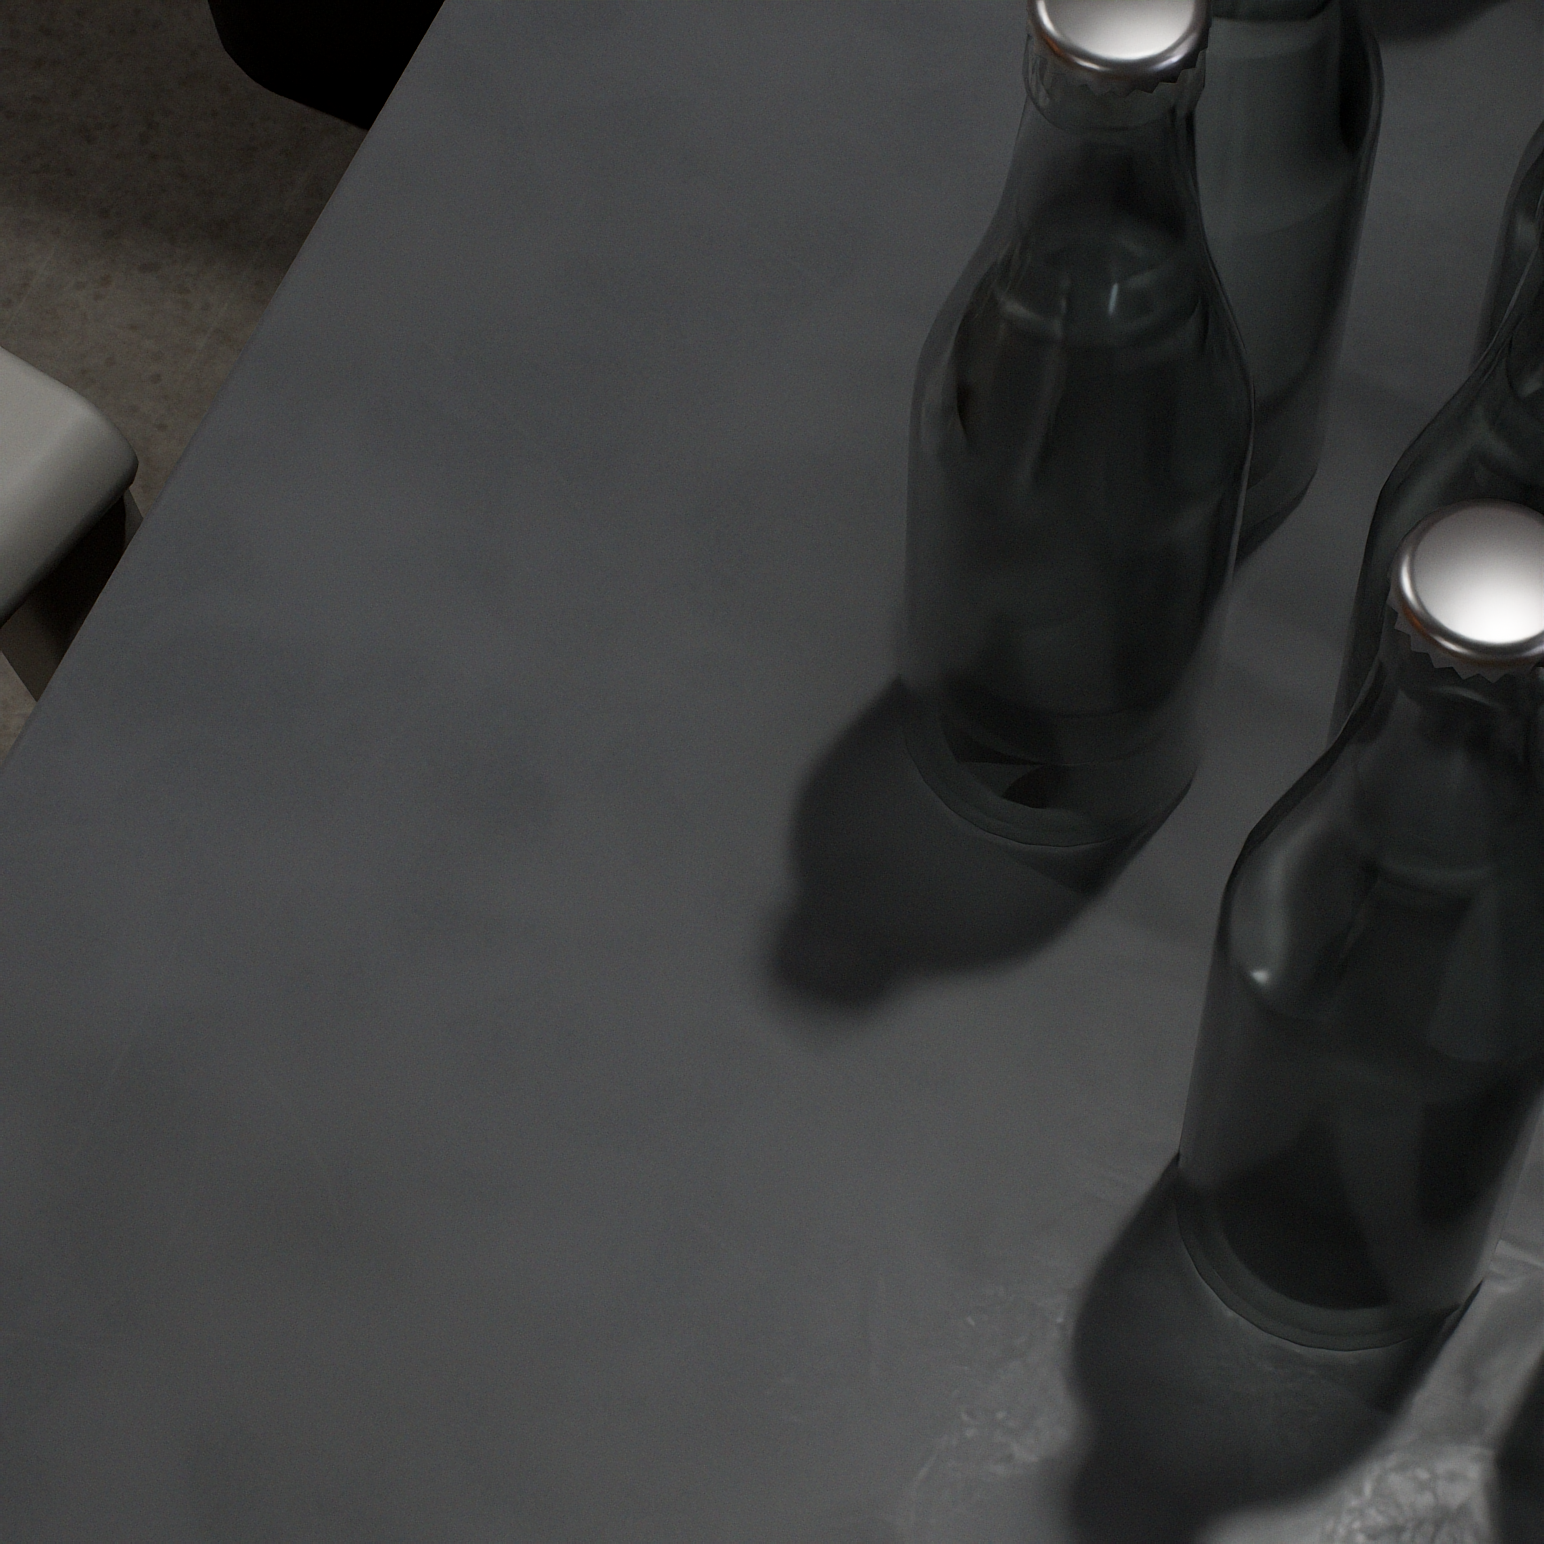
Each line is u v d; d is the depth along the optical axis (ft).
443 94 3.237
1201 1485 2.730
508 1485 2.732
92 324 6.121
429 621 3.026
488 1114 2.851
